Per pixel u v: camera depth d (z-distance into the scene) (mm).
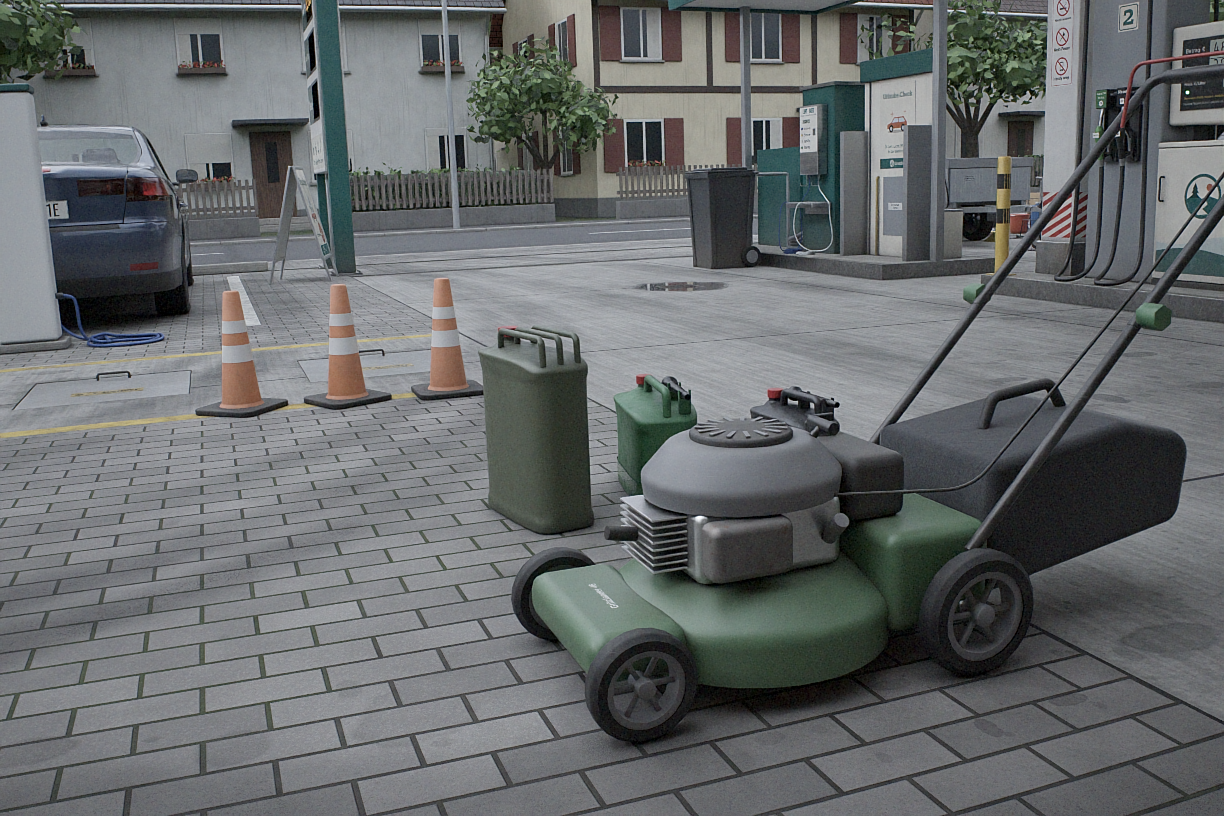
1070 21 6935
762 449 1699
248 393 4125
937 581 1705
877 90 9323
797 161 10802
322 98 10761
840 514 1716
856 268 8876
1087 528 1872
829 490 1720
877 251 9584
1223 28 5901
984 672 1753
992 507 1795
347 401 4167
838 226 9868
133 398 4530
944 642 1703
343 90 10850
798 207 10002
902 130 9047
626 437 2828
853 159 9518
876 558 1755
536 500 2549
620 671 1542
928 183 8733
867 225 9686
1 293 6015
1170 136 6360
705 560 1655
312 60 10993
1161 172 6336
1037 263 7445
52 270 6179
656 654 1558
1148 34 6209
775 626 1630
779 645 1617
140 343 6232
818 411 2866
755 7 11362
